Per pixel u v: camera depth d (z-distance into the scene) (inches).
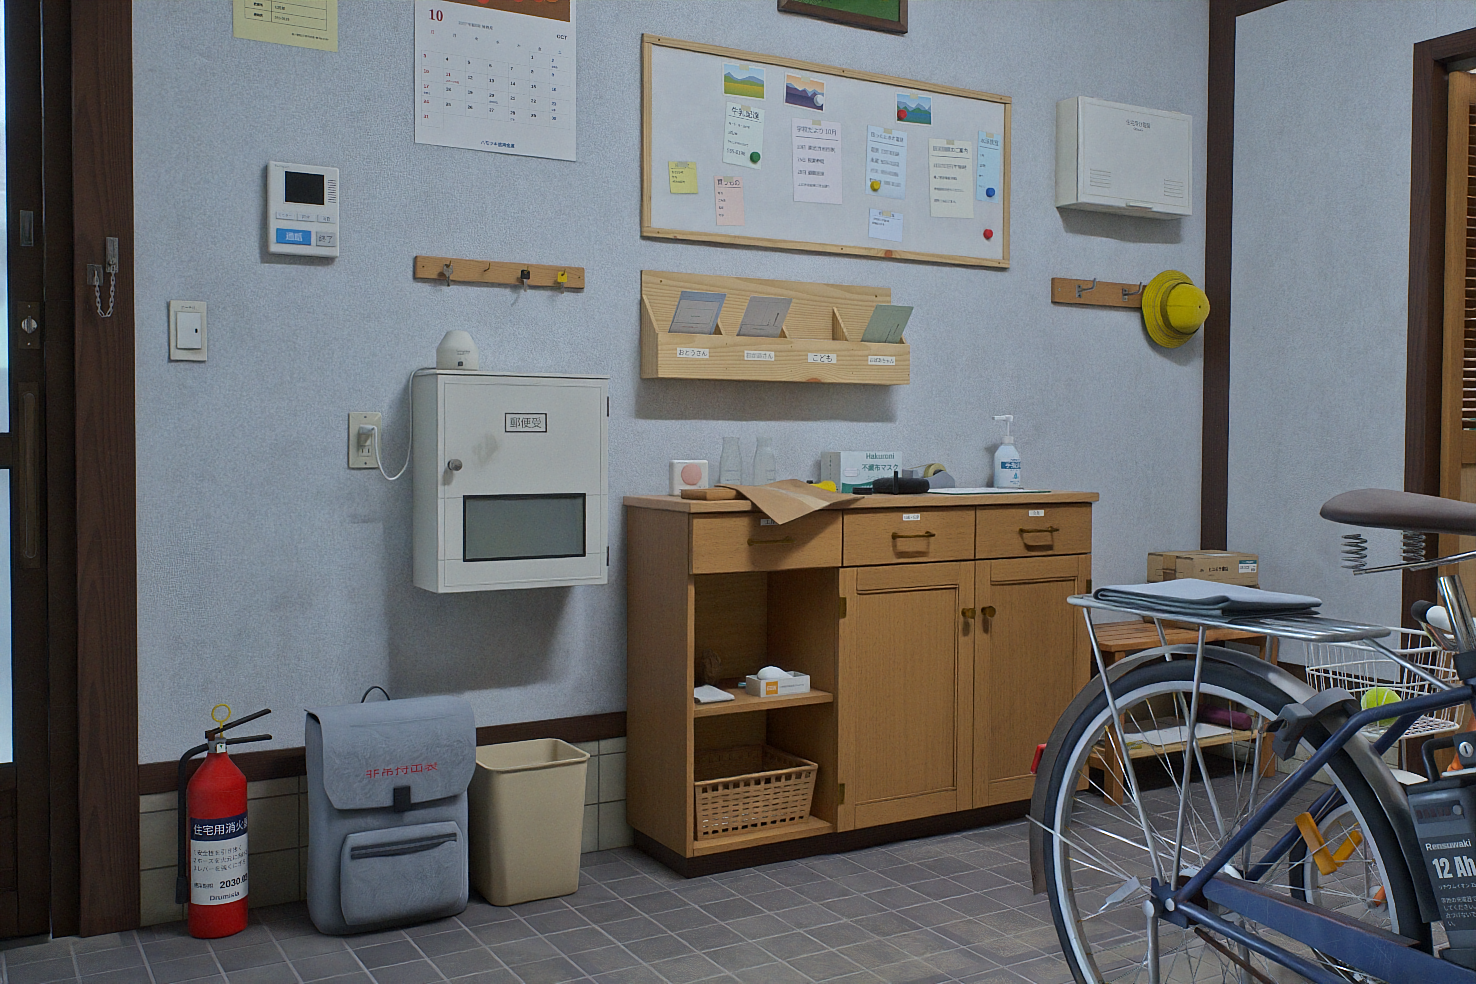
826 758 126.56
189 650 108.58
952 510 130.96
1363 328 148.91
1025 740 136.98
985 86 148.65
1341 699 67.79
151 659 107.16
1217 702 166.38
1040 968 100.03
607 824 127.69
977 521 132.60
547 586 116.69
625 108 126.67
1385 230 146.51
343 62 113.36
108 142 103.98
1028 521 135.98
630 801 127.47
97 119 103.55
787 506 119.48
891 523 127.26
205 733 106.08
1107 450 159.75
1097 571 159.51
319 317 112.99
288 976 97.74
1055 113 153.99
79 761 104.28
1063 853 84.95
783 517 117.88
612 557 127.38
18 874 103.90
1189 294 158.93
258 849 111.54
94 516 104.27
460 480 112.45
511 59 120.69
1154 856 74.92
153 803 107.34
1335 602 152.28
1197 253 166.53
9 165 102.34
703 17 130.58
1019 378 152.44
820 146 137.42
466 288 119.36
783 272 136.08
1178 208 158.95
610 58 125.74
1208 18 166.27
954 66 146.37
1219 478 165.69
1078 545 139.57
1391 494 64.81
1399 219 145.09
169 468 107.41
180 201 107.23
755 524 119.64
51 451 103.54
